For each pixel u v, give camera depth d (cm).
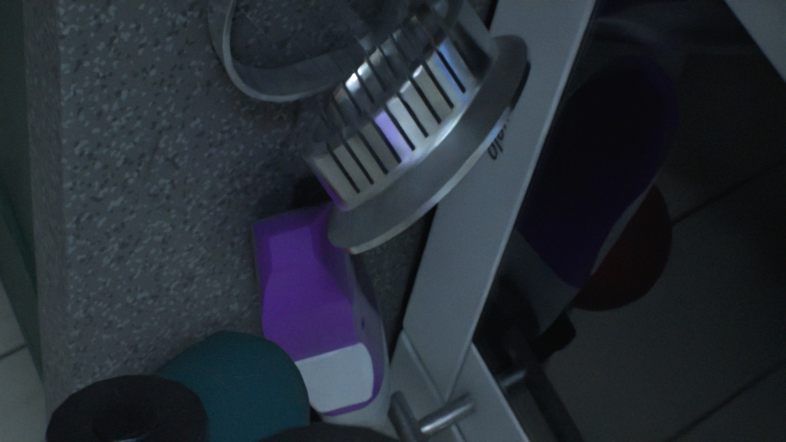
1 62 72.8
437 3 45.2
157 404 23.0
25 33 45.0
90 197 47.6
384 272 66.4
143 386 23.5
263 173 53.4
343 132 43.0
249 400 24.0
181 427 22.4
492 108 41.9
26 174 74.9
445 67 42.0
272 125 51.3
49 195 48.8
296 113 51.7
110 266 51.5
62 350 55.2
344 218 44.8
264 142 51.9
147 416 22.6
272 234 51.3
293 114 51.7
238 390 23.9
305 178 55.6
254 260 57.9
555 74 49.5
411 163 42.5
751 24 39.2
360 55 50.3
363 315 53.8
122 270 52.2
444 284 62.6
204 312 58.5
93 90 43.5
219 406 23.5
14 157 76.9
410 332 67.5
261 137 51.5
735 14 39.8
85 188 47.0
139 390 23.4
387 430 73.8
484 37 43.5
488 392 61.7
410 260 67.2
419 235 65.8
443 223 61.0
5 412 87.1
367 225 43.2
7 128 76.4
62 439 22.1
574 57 48.3
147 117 46.3
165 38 43.9
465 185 58.1
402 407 62.1
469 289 60.5
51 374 59.5
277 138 52.2
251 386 24.2
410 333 67.5
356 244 43.5
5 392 87.8
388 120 41.9
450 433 66.6
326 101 47.3
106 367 56.7
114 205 48.8
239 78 45.5
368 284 57.4
